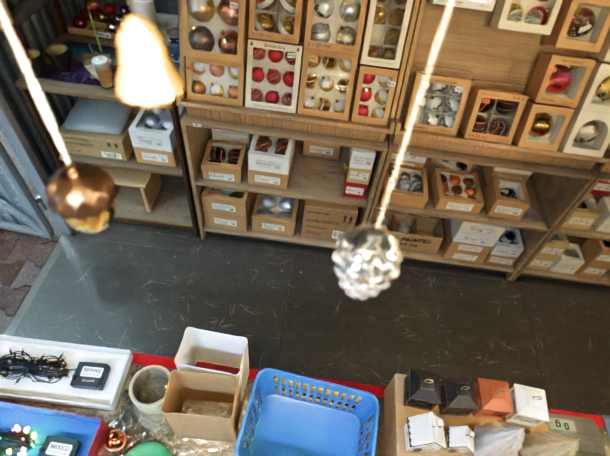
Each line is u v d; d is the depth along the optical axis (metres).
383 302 2.249
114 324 2.053
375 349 2.084
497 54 1.642
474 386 0.888
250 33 1.578
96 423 0.902
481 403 0.838
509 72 1.671
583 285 2.425
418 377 0.848
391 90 1.663
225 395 0.913
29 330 2.000
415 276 2.367
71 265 2.232
